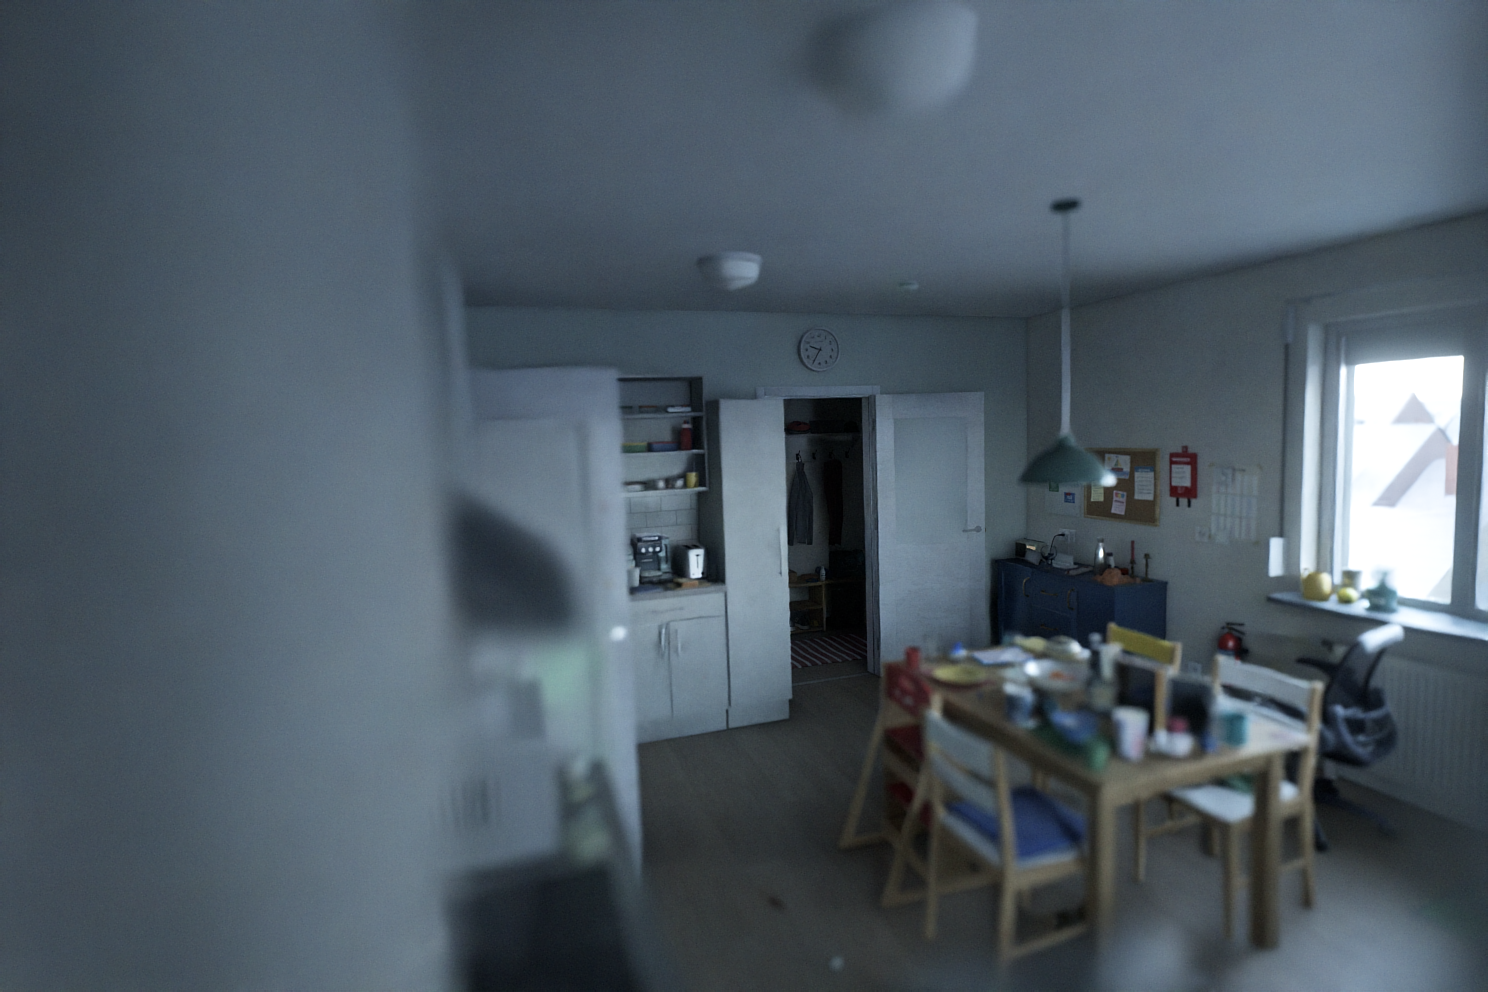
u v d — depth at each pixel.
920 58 1.448
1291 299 3.734
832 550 7.096
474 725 0.481
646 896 1.468
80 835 0.133
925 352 5.448
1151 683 2.477
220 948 0.150
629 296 4.300
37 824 0.128
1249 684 2.923
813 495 6.991
